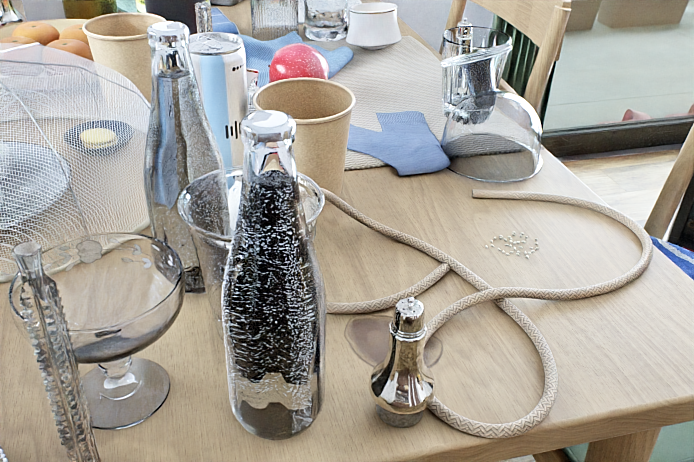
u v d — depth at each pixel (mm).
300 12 1213
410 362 426
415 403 433
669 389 489
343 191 708
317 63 841
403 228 653
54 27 977
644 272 605
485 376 494
